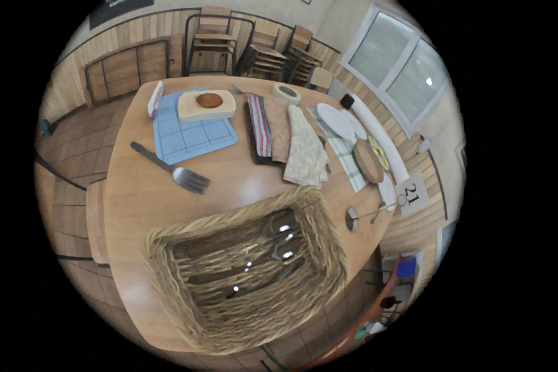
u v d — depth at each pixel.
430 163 0.384
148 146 0.222
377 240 0.232
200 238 0.167
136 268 0.106
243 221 0.176
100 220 0.263
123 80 0.995
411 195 0.110
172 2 0.526
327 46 1.231
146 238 0.094
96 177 0.635
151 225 0.155
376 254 0.875
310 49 1.536
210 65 1.535
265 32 1.152
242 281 0.144
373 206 0.298
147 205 0.169
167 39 0.925
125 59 0.819
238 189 0.230
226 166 0.247
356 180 0.327
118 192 0.157
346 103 0.602
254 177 0.250
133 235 0.134
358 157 0.353
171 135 0.247
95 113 0.904
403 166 0.401
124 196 0.159
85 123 0.777
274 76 2.001
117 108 1.058
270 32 1.160
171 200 0.188
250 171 0.255
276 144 0.259
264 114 0.314
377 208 0.299
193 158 0.238
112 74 0.838
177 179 0.206
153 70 1.164
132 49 0.780
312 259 0.187
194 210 0.191
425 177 0.443
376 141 0.527
